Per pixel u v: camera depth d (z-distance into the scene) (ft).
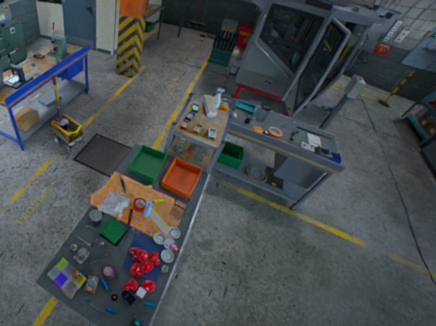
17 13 18.203
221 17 21.537
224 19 21.509
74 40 19.933
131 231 5.952
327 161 7.208
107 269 5.225
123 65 16.056
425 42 13.926
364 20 8.628
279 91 12.759
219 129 7.346
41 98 13.263
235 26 19.777
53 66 10.993
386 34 14.849
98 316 4.673
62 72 12.907
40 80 10.554
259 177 9.873
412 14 13.510
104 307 4.795
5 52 16.070
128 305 4.714
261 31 11.079
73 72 13.110
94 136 12.359
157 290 5.030
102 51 19.217
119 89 15.455
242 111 9.327
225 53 17.799
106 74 16.788
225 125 7.486
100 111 13.824
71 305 4.811
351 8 9.213
